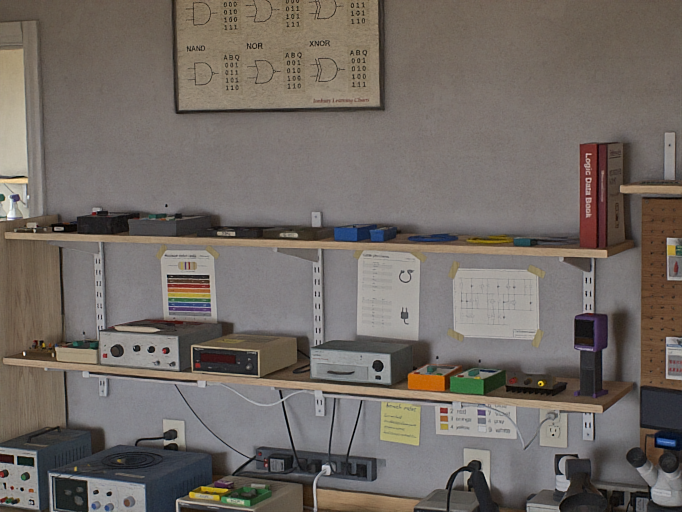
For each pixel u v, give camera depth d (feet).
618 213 10.312
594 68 10.616
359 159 11.565
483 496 10.281
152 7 12.299
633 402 10.750
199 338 11.613
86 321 12.968
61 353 11.991
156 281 12.578
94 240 11.790
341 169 11.647
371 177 11.533
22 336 12.474
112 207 12.706
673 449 8.923
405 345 10.961
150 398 12.739
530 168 10.923
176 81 12.208
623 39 10.494
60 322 12.976
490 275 11.160
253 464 12.326
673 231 10.478
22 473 12.002
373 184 11.532
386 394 10.620
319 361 10.900
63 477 11.427
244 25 11.880
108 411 12.964
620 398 10.333
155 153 12.441
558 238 10.590
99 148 12.703
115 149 12.627
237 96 11.981
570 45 10.679
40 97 12.904
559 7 10.686
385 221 11.519
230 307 12.262
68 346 12.071
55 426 12.951
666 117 10.413
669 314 10.468
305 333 11.958
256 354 11.013
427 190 11.326
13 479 12.053
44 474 11.996
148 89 12.405
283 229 11.314
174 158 12.359
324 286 11.831
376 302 11.630
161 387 12.673
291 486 11.577
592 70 10.624
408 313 11.511
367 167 11.540
